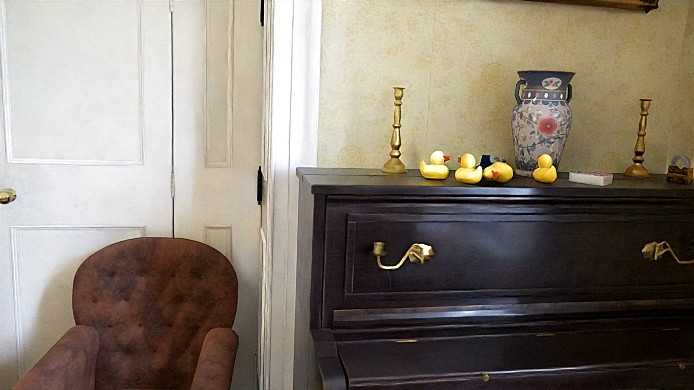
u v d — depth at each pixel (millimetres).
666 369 1635
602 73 2209
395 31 2023
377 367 1507
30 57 2135
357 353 1585
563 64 2170
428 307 1742
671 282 1907
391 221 1675
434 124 2111
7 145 2161
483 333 1740
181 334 2158
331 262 1660
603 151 2268
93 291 2137
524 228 1764
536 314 1811
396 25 2020
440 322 1763
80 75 2179
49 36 2135
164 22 2194
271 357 2128
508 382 1537
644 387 1631
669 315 1928
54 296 2300
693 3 2207
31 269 2265
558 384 1569
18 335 2290
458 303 1764
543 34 2134
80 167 2224
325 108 2021
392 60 2039
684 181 1923
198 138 2293
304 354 1782
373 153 2084
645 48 2226
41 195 2214
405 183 1677
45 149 2199
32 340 2313
